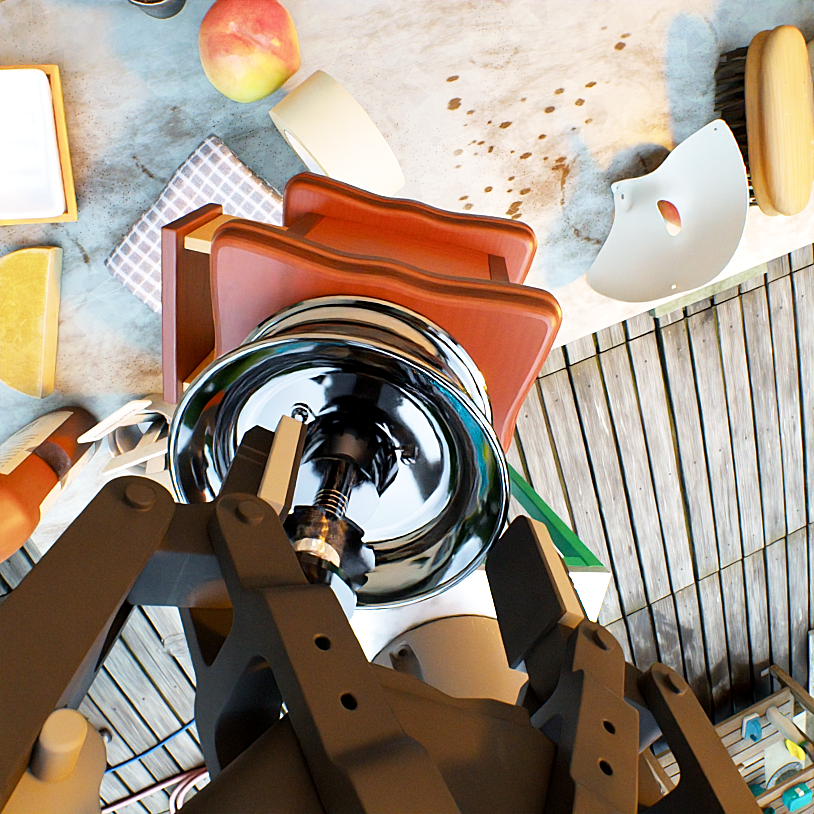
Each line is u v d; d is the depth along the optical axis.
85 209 0.485
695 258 0.515
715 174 0.496
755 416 1.779
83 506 0.564
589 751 0.083
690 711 0.112
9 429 0.527
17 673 0.058
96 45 0.449
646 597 1.938
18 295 0.469
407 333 0.168
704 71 0.555
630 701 0.114
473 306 0.167
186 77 0.470
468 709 0.088
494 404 0.183
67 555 0.074
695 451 1.768
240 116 0.488
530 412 1.607
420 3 0.488
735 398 1.740
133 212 0.494
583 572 0.677
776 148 0.511
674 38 0.540
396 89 0.507
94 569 0.074
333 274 0.168
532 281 0.586
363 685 0.074
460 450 0.165
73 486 0.556
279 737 0.070
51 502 0.421
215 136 0.437
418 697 0.085
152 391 0.544
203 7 0.457
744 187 0.477
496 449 0.145
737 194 0.485
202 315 0.252
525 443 1.633
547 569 0.135
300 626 0.078
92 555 0.076
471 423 0.145
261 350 0.139
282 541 0.098
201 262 0.236
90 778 0.060
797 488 1.914
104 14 0.443
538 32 0.515
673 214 0.547
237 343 0.183
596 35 0.525
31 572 0.069
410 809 0.060
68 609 0.068
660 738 2.173
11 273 0.464
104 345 0.523
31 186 0.451
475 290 0.170
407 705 0.082
